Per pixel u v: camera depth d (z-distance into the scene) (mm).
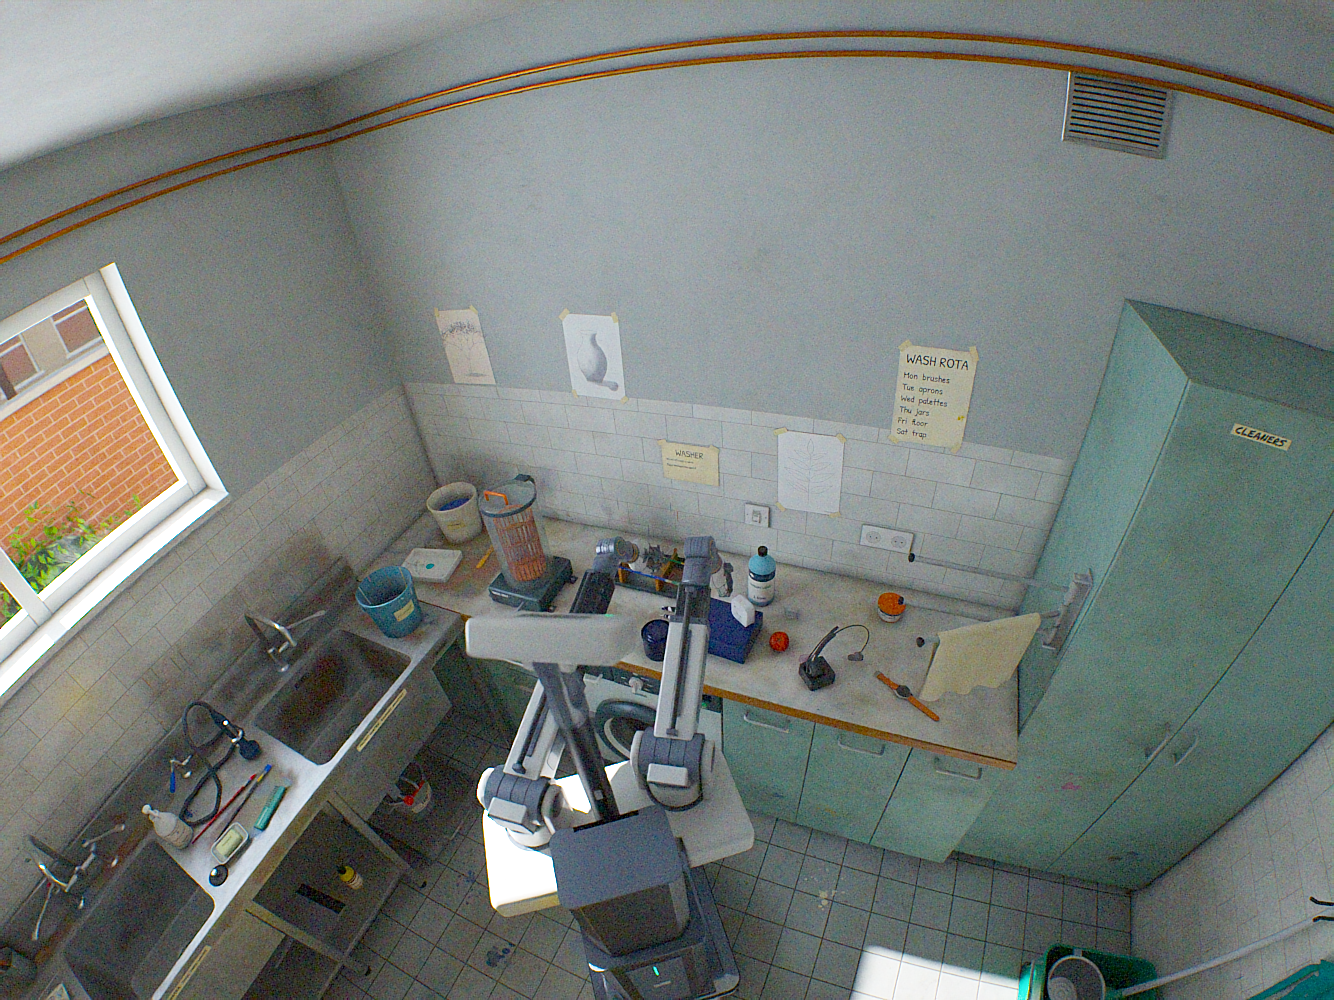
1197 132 844
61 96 641
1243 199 873
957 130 1096
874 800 1862
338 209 1852
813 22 1058
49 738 1259
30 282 1017
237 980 1362
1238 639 1033
